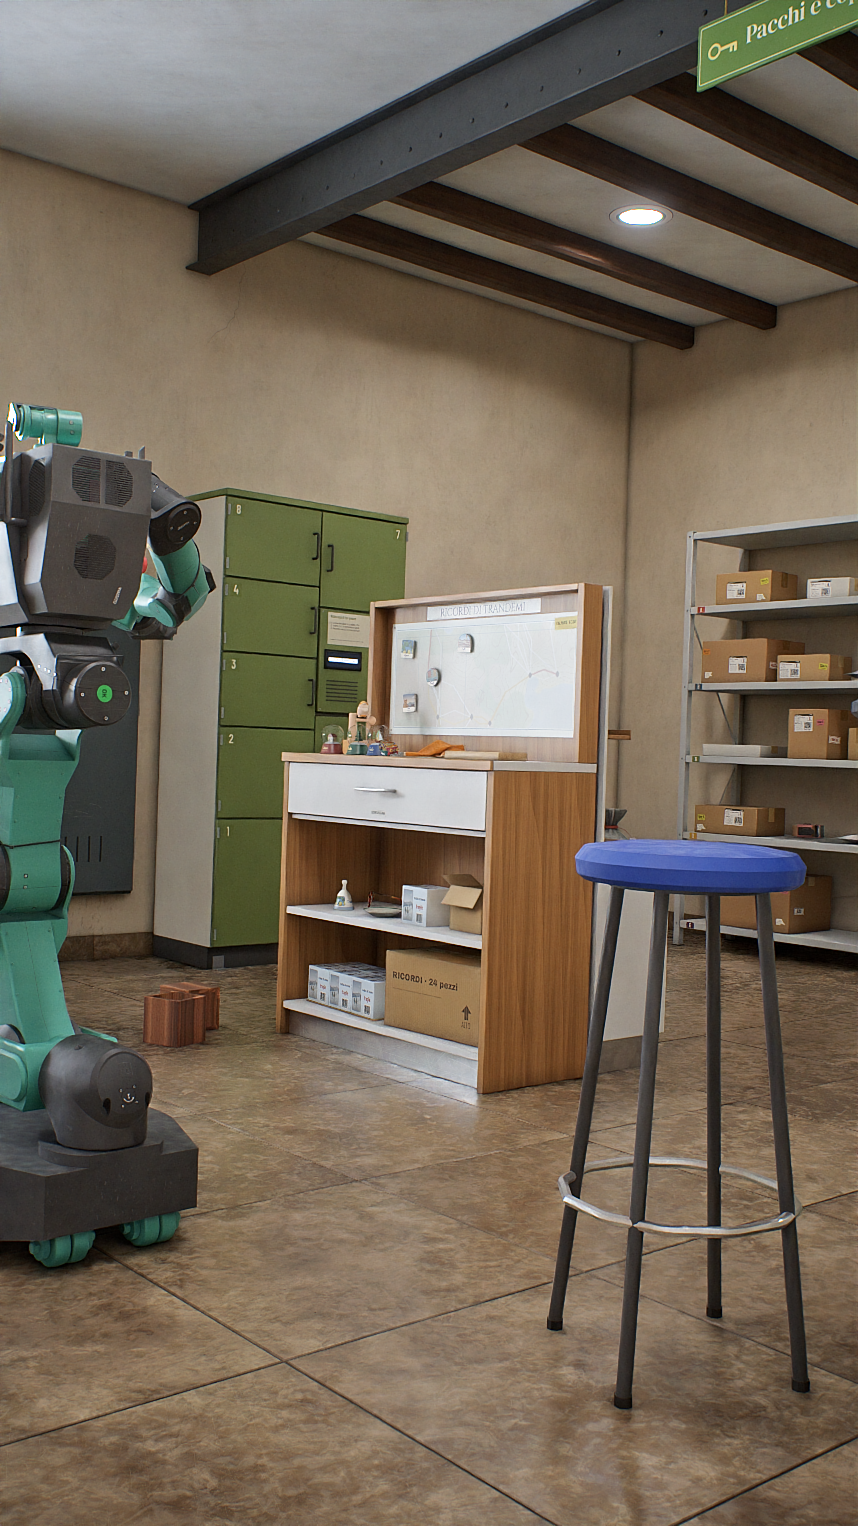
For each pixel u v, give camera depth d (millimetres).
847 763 6180
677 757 7474
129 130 5284
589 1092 2198
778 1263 2552
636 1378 2059
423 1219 2725
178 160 5541
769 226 5848
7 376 5521
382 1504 1692
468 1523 1656
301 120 5150
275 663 5767
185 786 5796
